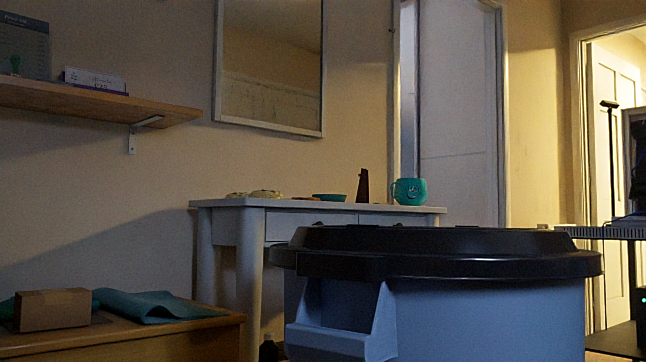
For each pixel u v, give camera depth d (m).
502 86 2.892
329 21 1.993
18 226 1.239
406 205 1.861
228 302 1.621
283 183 1.796
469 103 3.348
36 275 1.260
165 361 0.999
